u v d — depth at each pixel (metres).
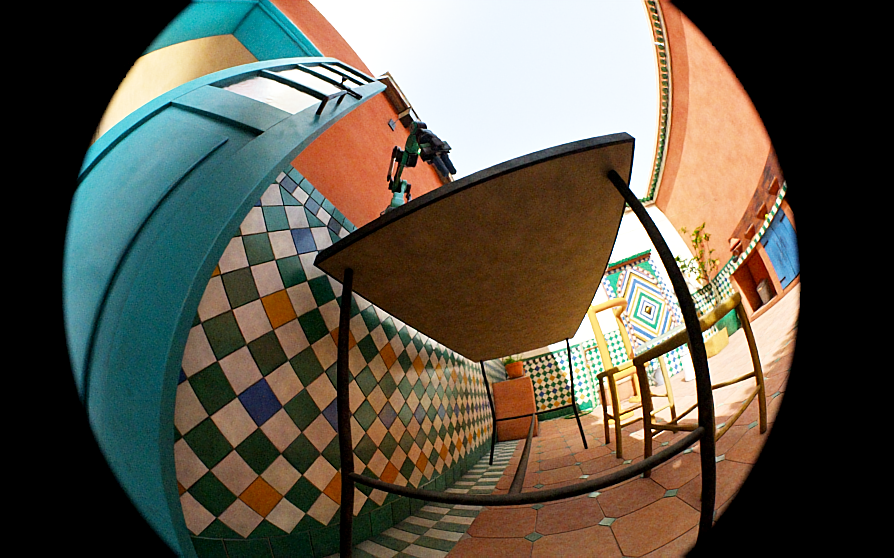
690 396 0.479
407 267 0.477
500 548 0.210
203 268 0.124
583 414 1.734
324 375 0.426
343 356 0.346
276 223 0.405
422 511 0.461
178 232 0.101
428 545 0.258
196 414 0.141
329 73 0.557
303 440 0.306
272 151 0.221
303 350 0.401
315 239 0.519
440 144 0.431
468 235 0.400
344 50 0.961
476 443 1.128
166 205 0.093
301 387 0.360
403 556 0.207
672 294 1.894
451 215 0.358
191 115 0.110
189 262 0.108
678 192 1.696
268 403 0.278
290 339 0.377
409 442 0.598
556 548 0.145
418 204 0.338
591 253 0.448
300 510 0.201
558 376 2.514
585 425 1.266
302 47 0.557
